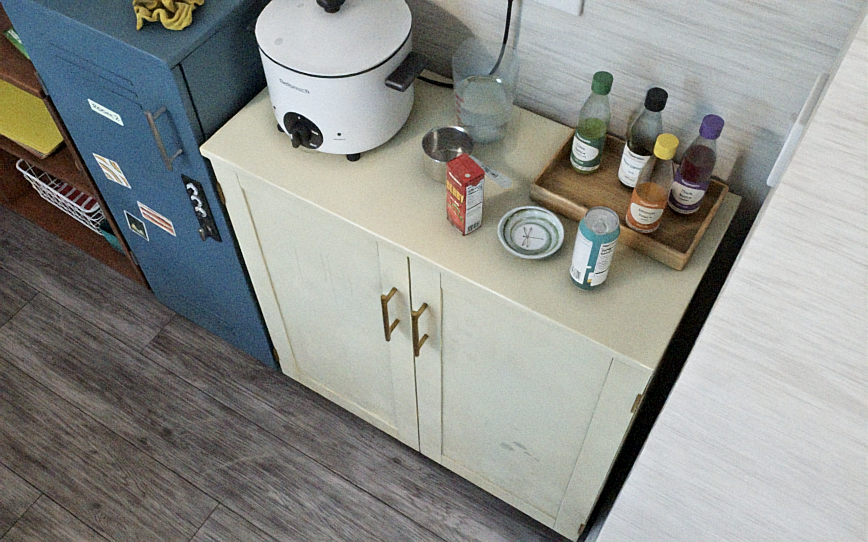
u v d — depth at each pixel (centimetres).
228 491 182.2
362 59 112.1
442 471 184.8
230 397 196.2
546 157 125.8
